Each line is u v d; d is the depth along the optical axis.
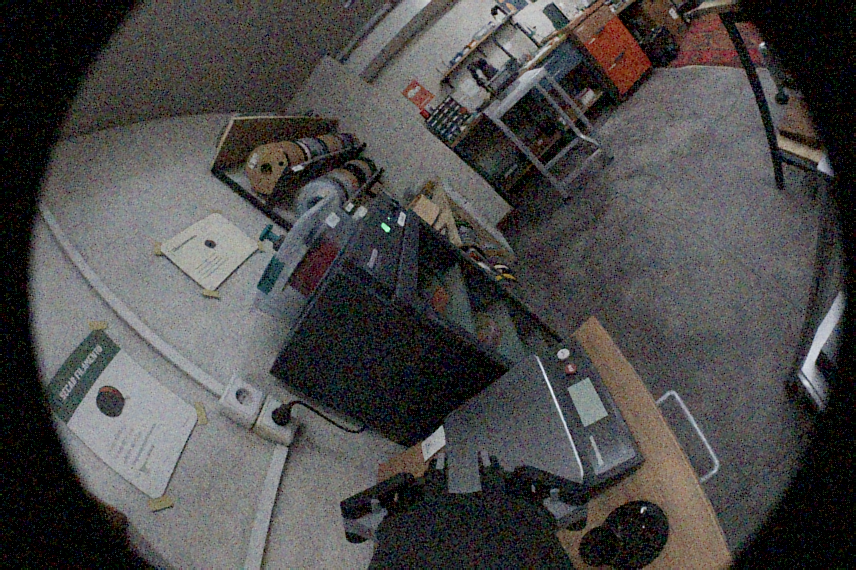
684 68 1.542
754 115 0.813
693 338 0.844
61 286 0.237
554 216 2.180
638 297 1.187
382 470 0.559
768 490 0.280
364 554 0.412
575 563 0.185
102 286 0.333
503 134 2.979
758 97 0.459
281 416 0.475
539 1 2.142
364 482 0.562
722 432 0.554
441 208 1.543
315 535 0.387
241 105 1.401
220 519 0.287
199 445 0.359
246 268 0.760
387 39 2.043
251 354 0.595
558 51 2.003
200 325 0.528
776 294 0.566
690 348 0.836
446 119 2.666
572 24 1.775
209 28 0.652
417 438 0.706
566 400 0.314
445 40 2.426
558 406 0.306
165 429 0.320
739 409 0.539
